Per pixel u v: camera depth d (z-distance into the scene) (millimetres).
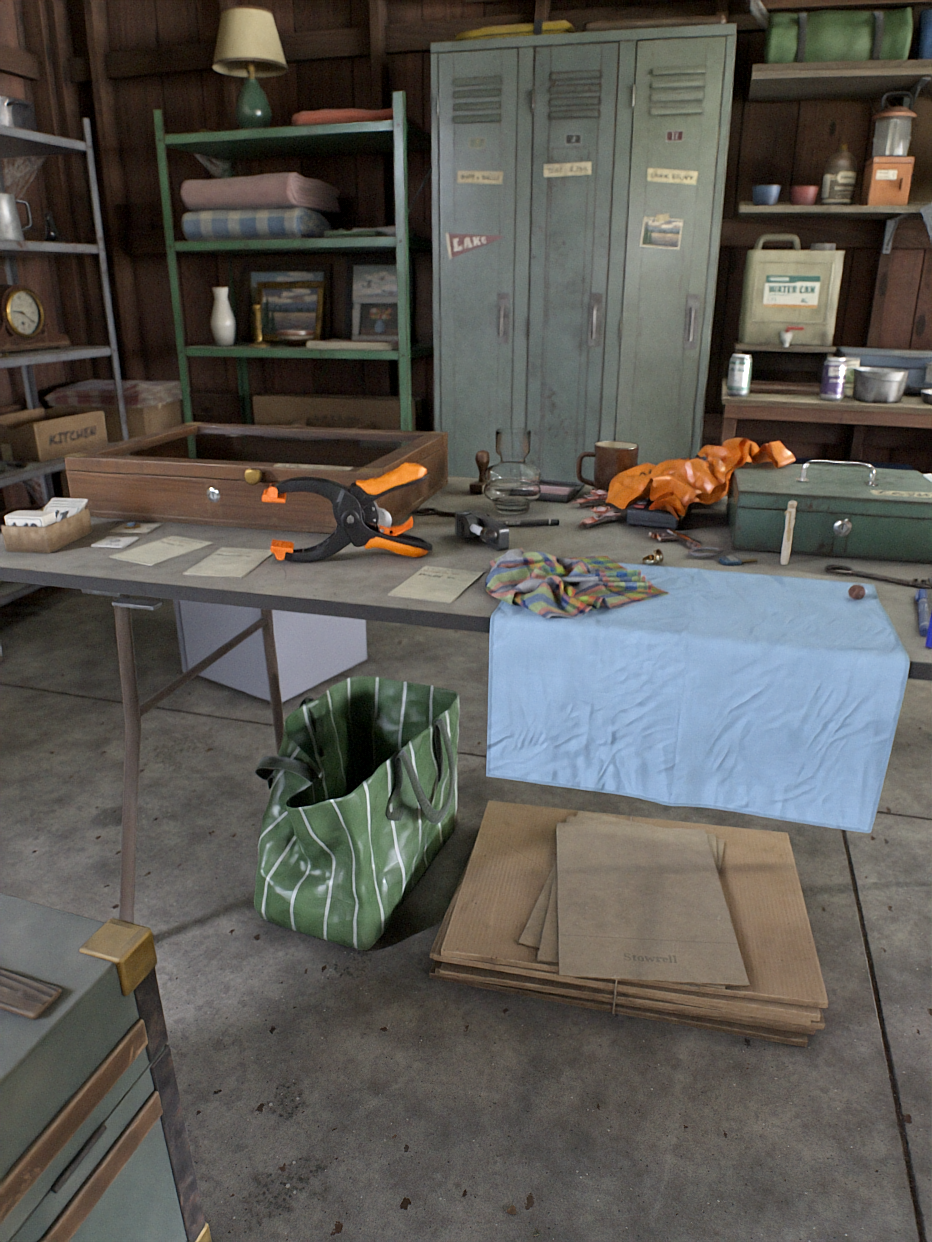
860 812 958
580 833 1708
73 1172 766
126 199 3602
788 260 2728
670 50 2419
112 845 1805
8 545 1256
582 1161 1144
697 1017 1363
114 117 3468
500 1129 1191
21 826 1864
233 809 1935
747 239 2983
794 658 919
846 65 2420
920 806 1943
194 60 3275
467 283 2812
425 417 3539
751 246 3001
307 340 3182
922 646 930
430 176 3241
